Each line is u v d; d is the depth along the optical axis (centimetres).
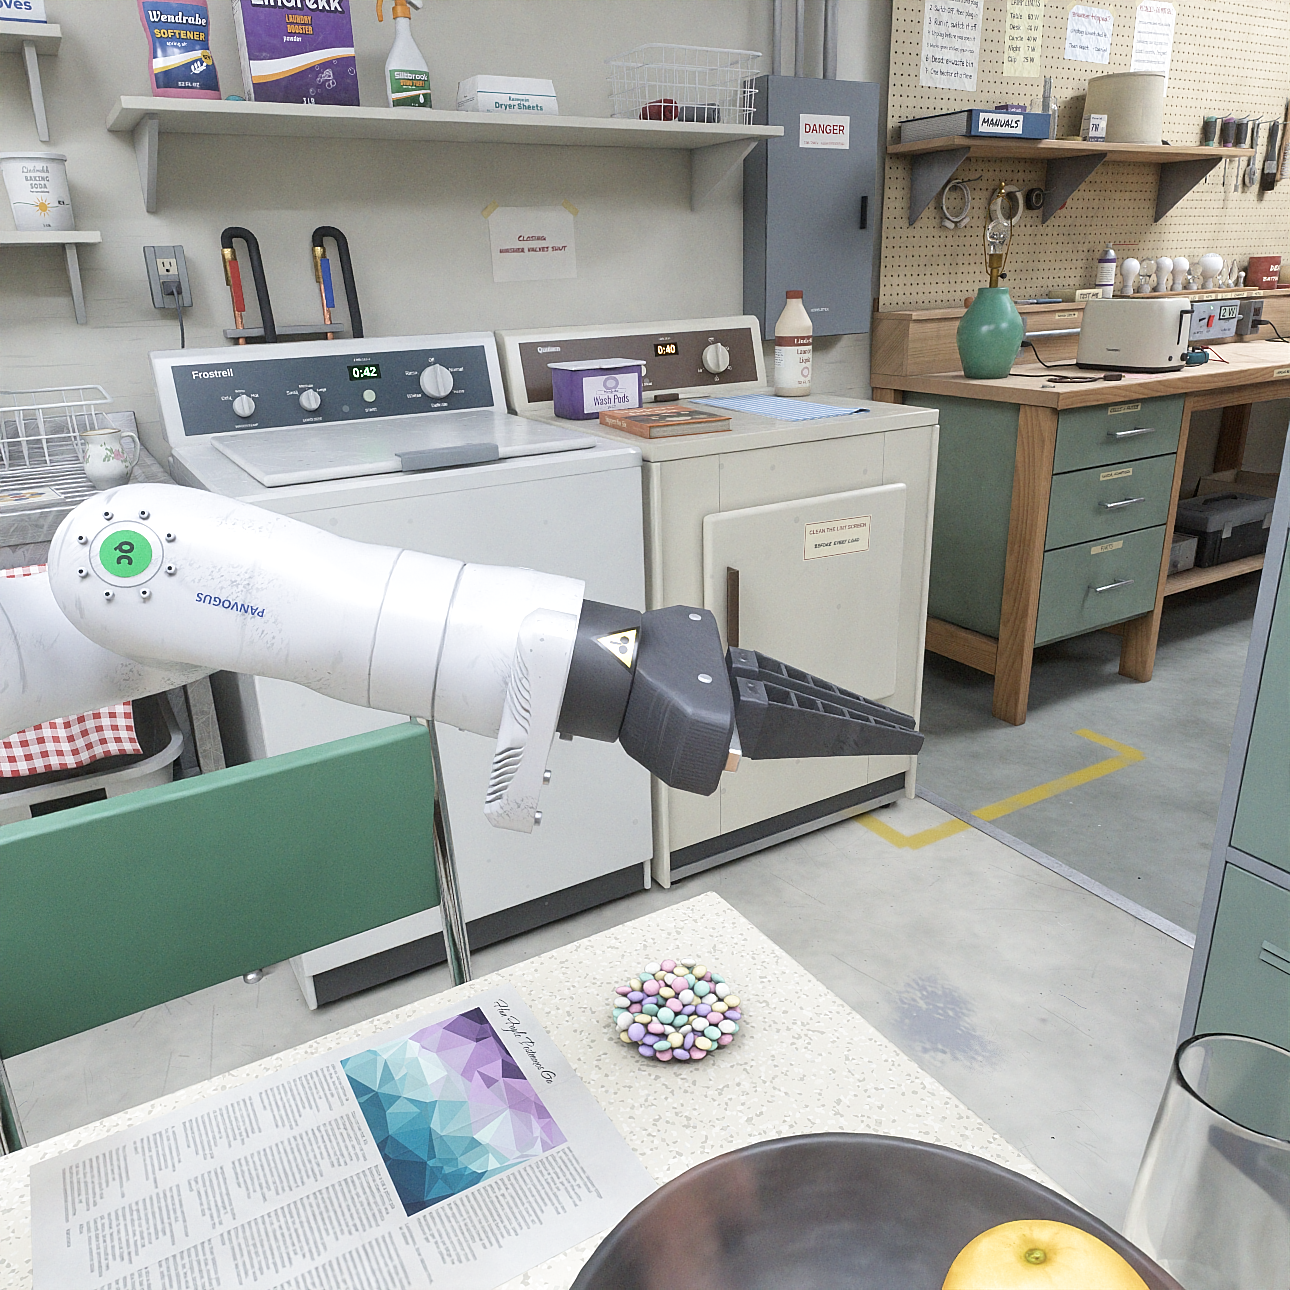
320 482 155.5
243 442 183.0
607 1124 60.4
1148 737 273.0
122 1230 54.6
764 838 221.3
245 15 178.5
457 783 177.8
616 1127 60.2
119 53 190.9
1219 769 255.1
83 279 197.9
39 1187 57.3
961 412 281.7
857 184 270.2
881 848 225.4
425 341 215.1
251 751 176.4
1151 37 318.2
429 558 43.2
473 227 232.8
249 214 209.2
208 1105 62.6
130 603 38.3
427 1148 59.1
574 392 208.3
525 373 226.0
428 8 215.4
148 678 44.9
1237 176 352.8
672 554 187.5
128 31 190.7
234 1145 59.7
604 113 240.9
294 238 214.7
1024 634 272.7
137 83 193.6
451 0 217.3
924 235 294.6
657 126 216.6
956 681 312.8
